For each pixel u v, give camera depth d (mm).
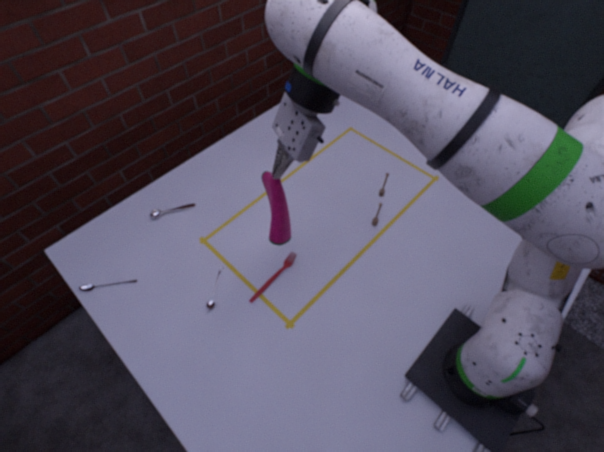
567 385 1521
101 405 1491
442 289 1029
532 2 1907
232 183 1276
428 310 992
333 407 852
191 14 1299
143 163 1527
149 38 1237
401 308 996
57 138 1204
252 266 1078
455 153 409
